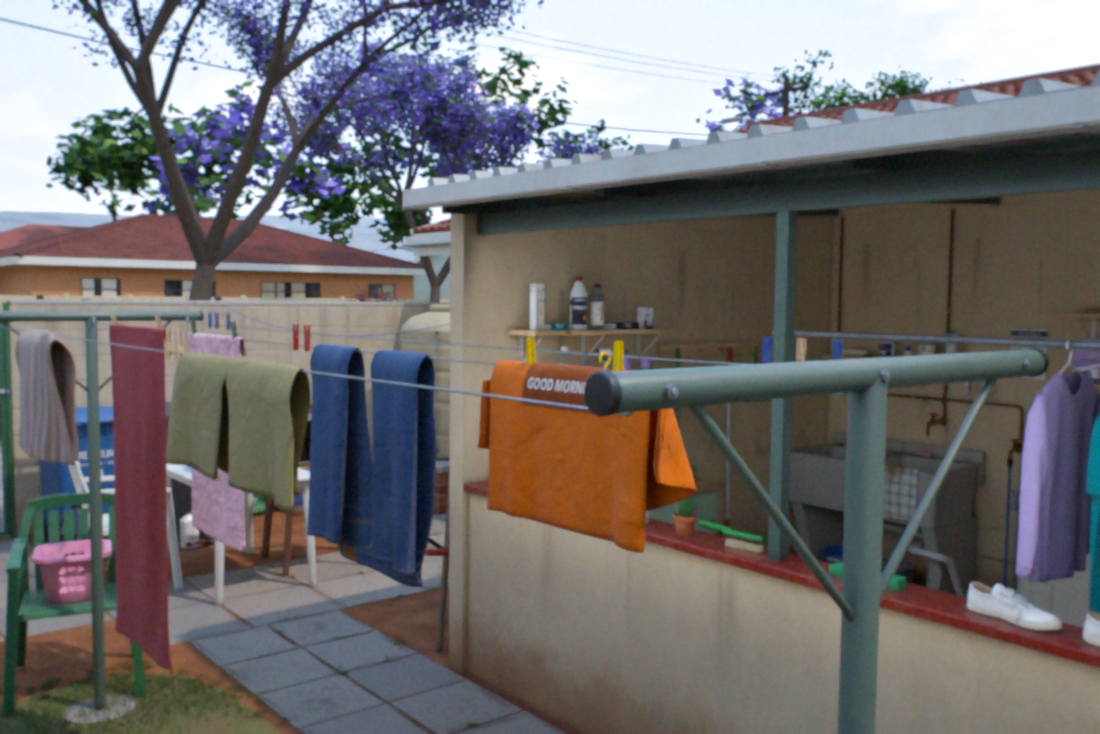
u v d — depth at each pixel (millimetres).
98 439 4246
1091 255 5257
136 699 4451
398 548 2142
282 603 5862
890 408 6221
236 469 1846
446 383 8495
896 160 2991
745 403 6039
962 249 5814
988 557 5759
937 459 5901
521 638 4449
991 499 5732
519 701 4471
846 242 6426
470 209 4599
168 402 7629
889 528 6013
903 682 2960
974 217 5750
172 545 6100
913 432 6103
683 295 5626
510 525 4482
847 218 6413
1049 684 2623
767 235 6075
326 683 4658
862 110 2799
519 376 1840
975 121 2422
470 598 4758
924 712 2910
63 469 6706
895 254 6154
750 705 3425
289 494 1665
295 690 4572
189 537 7091
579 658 4136
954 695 2834
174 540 6106
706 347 5749
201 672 4786
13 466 7312
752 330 6039
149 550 3671
